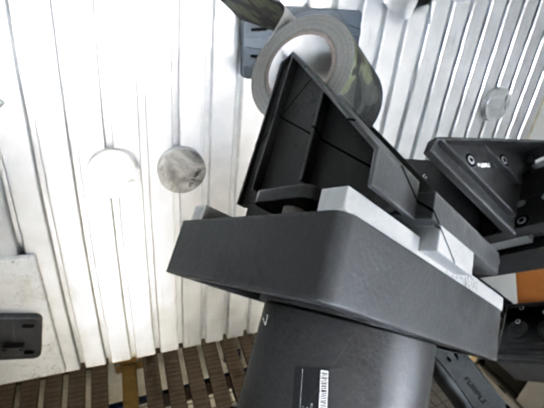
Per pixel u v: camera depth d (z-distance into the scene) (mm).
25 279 422
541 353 182
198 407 1315
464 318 101
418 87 525
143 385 1660
